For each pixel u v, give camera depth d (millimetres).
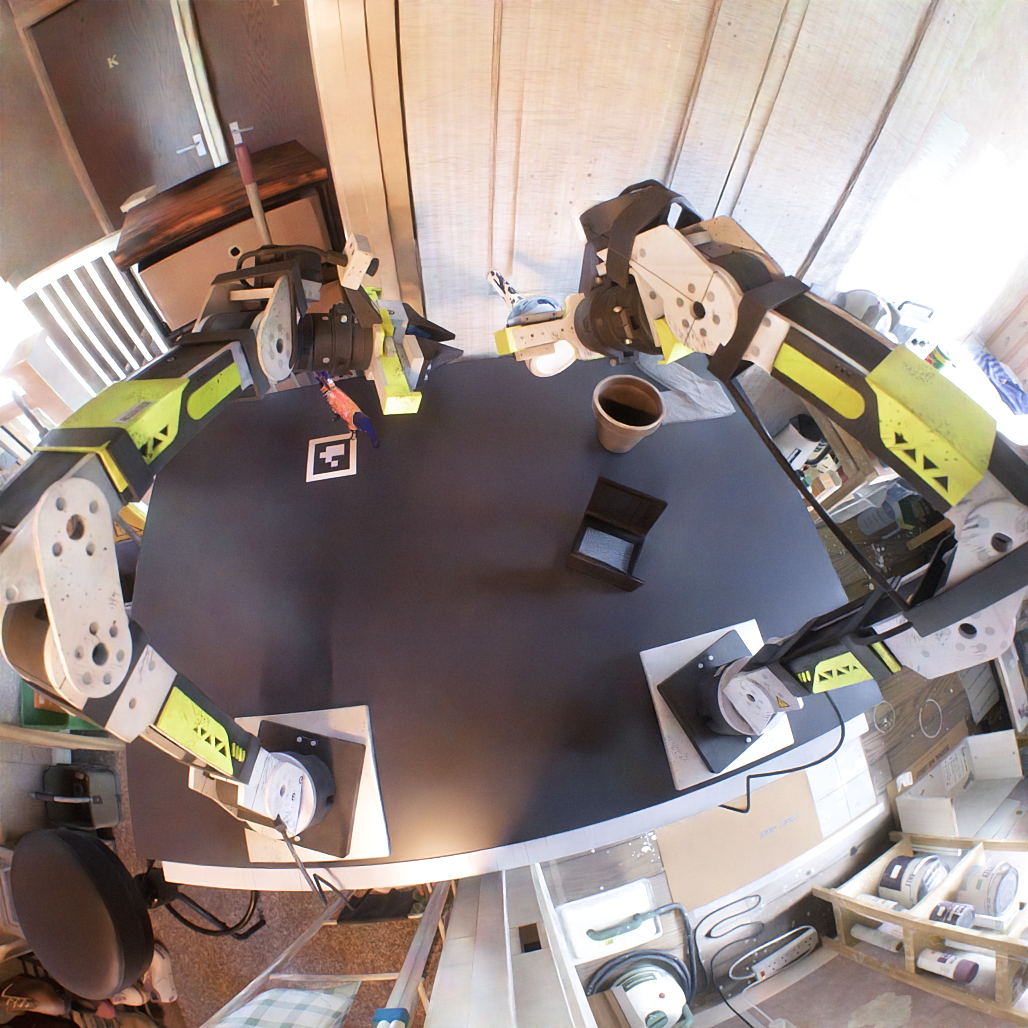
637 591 595
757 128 471
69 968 241
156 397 178
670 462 702
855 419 182
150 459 176
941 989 393
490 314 753
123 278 1148
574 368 786
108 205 1337
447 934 339
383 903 627
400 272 671
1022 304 1090
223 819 405
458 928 337
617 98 431
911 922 591
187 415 202
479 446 687
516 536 620
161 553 558
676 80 408
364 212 555
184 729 203
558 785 472
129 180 1294
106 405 172
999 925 445
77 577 132
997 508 131
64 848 377
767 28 315
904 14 223
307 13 274
